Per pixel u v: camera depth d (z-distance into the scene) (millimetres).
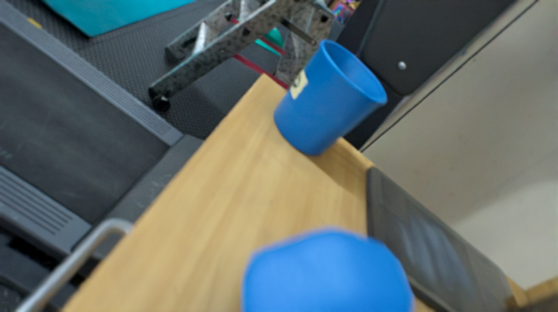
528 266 491
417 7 366
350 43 1068
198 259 169
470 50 1104
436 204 751
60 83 1145
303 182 269
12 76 1052
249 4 1593
